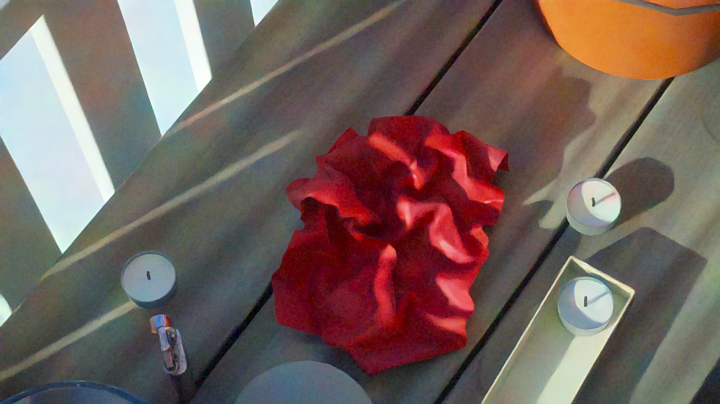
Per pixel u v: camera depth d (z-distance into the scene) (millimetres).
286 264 1058
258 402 1014
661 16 1042
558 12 1107
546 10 1129
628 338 1055
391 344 1047
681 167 1108
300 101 1143
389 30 1166
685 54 1103
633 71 1126
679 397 1036
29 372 1061
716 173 1105
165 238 1100
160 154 1129
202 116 1141
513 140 1122
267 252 1092
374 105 1139
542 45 1155
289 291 1070
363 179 1087
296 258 1061
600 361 1049
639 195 1100
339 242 1075
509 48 1155
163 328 1003
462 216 1097
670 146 1115
